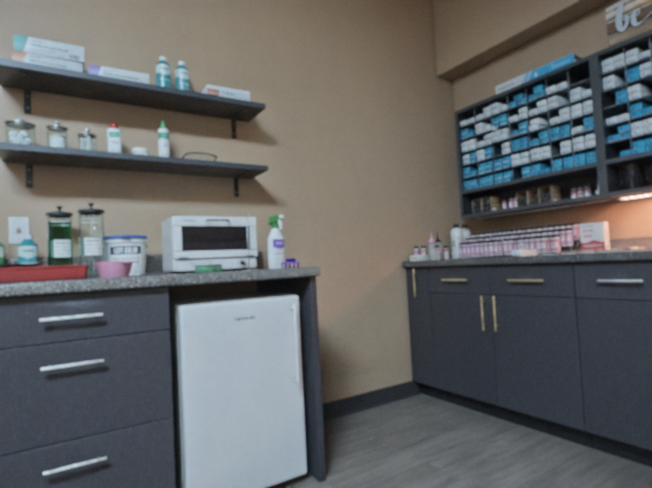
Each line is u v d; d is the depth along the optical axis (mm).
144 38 2092
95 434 1380
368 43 2862
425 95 3125
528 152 2542
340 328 2604
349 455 2038
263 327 1731
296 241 2477
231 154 2297
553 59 2621
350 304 2655
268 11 2470
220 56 2297
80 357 1363
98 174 1948
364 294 2717
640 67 2054
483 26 2844
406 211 2955
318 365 1829
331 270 2595
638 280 1716
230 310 1662
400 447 2097
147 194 2056
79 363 1332
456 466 1878
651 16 1992
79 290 1347
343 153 2696
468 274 2469
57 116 1876
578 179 2501
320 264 2555
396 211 2905
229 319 1657
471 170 2916
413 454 2015
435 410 2583
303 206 2517
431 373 2734
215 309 1630
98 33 1984
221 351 1633
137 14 2081
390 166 2901
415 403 2727
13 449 1258
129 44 2053
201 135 2215
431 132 3135
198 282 1548
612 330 1831
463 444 2095
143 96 1945
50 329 1325
